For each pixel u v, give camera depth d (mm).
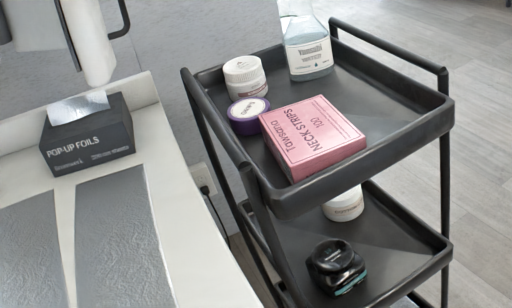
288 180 482
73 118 525
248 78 652
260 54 762
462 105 1977
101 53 449
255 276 1119
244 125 570
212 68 711
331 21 798
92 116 536
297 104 571
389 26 3011
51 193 438
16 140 520
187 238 393
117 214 419
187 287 328
